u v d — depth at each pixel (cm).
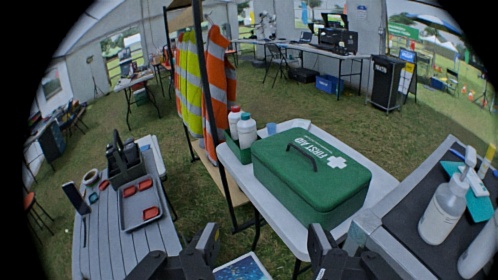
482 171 34.0
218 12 605.2
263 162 65.3
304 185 53.9
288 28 427.9
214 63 86.7
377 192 66.9
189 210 162.6
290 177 56.6
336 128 246.9
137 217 66.2
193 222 150.6
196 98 124.9
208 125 102.0
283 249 133.8
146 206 70.2
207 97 87.4
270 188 68.0
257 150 66.8
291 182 55.8
